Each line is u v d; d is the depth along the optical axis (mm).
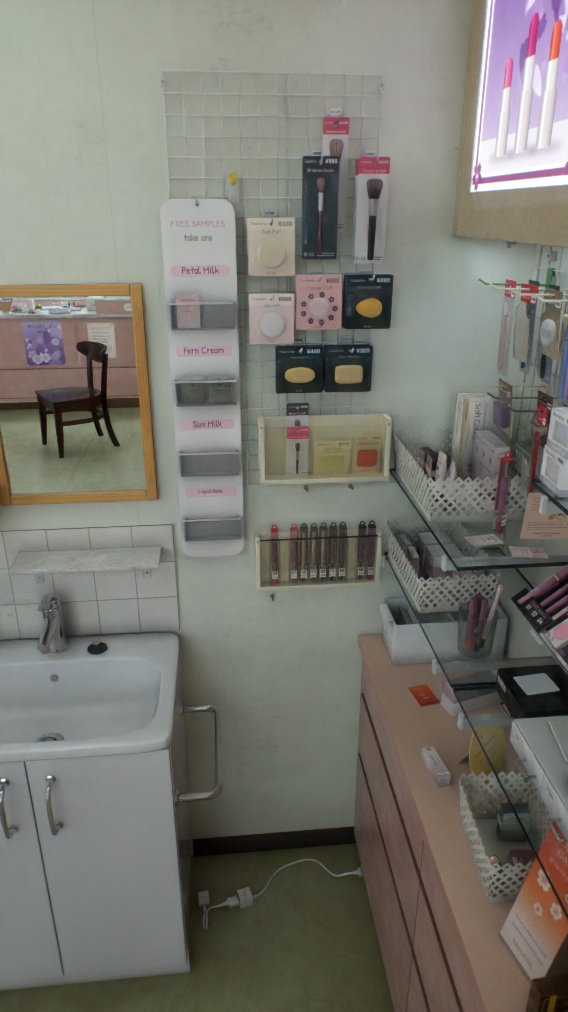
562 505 1064
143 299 1499
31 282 1464
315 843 2149
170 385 1575
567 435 1030
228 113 1381
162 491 1670
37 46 1308
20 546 1682
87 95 1346
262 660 1882
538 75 1100
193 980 1780
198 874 2065
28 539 1677
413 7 1343
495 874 1112
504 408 1461
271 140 1406
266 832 2122
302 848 2149
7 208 1406
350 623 1865
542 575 1567
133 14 1303
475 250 1527
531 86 1126
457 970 1168
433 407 1656
